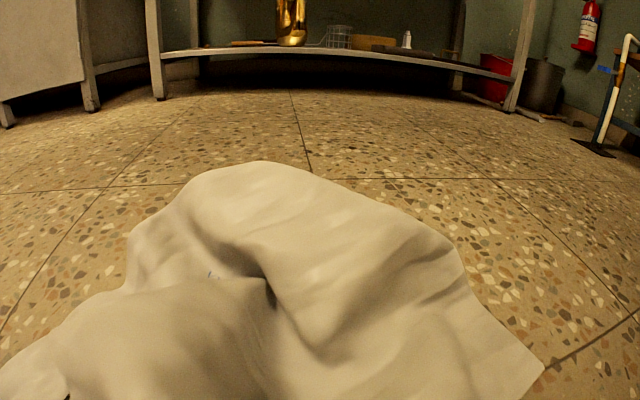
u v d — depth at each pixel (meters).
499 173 0.445
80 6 0.543
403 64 1.429
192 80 1.263
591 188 0.435
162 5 1.085
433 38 1.359
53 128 0.615
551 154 0.598
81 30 0.582
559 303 0.198
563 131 0.938
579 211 0.347
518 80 0.942
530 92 1.320
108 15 0.740
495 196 0.369
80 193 0.318
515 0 1.237
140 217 0.283
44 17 0.508
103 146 0.472
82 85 0.672
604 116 0.750
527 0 0.769
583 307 0.190
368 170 0.413
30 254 0.209
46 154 0.443
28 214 0.266
